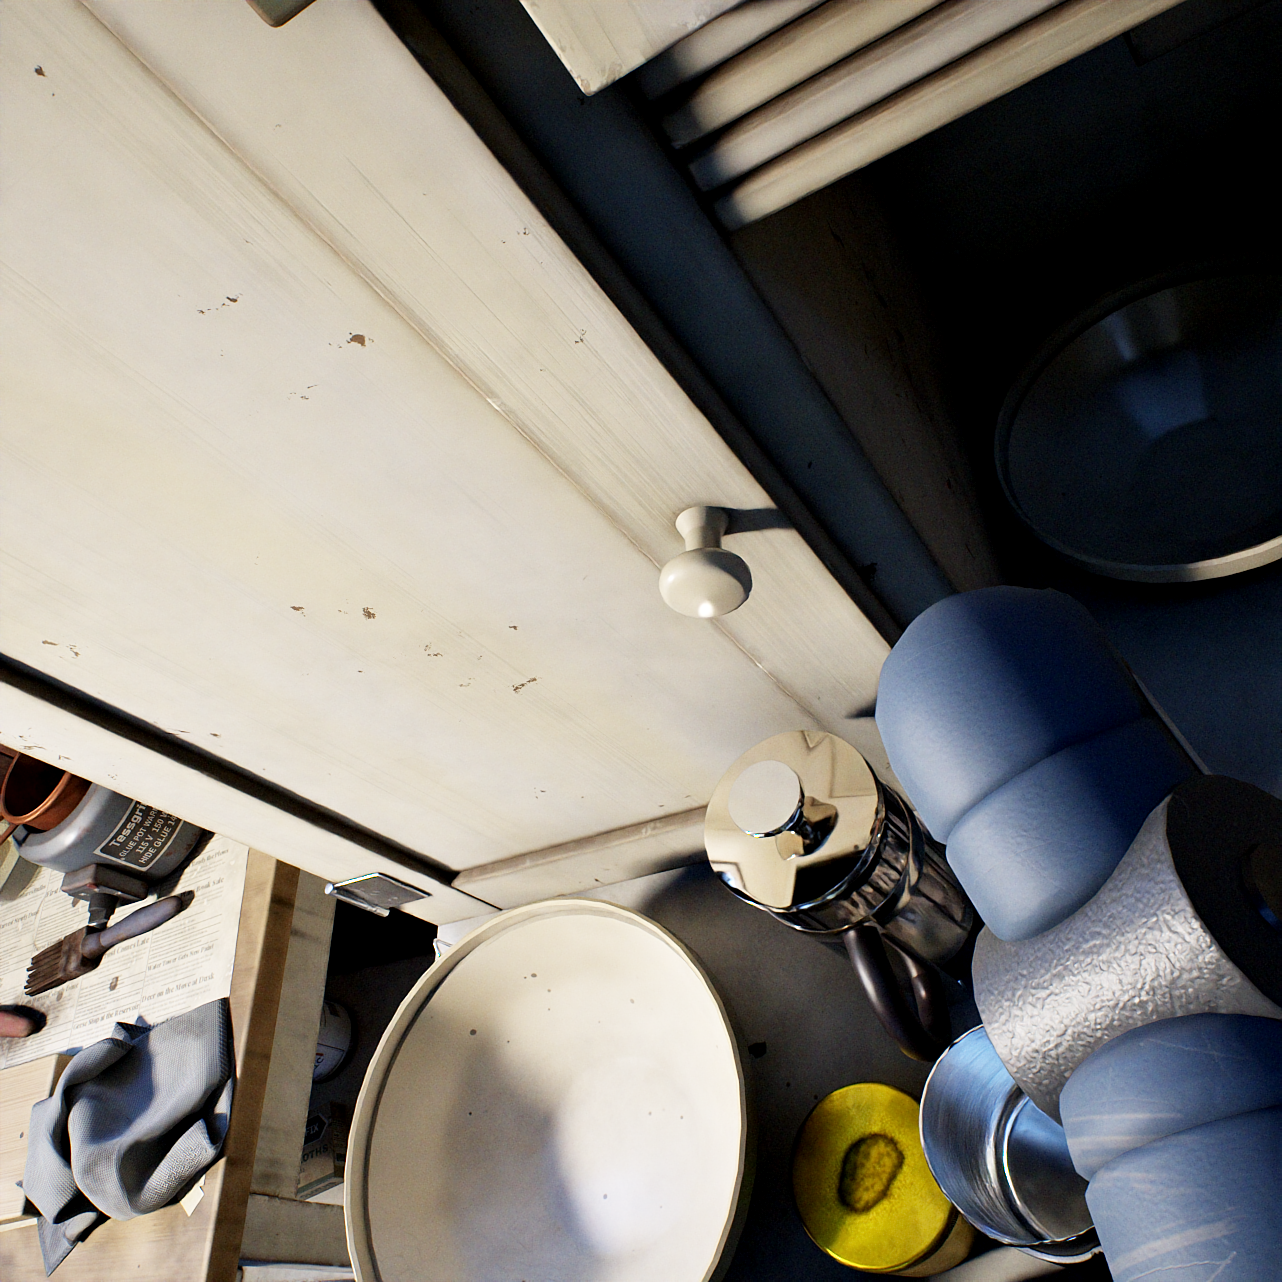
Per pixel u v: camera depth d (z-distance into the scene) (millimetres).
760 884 436
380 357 321
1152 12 254
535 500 375
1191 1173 58
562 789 563
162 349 317
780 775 429
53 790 983
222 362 322
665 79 268
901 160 602
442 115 252
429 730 509
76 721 483
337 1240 893
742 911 618
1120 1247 61
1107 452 607
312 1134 1473
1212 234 644
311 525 384
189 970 916
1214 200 625
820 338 368
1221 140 595
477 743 520
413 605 425
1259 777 508
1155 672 555
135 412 338
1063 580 605
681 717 502
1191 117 583
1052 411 606
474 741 518
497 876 642
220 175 272
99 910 933
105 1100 827
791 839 438
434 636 443
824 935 457
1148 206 628
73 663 456
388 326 311
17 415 338
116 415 339
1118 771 69
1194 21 473
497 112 266
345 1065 1534
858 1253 458
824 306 388
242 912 915
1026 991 71
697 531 367
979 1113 470
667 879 654
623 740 520
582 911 581
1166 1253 58
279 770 540
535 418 333
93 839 909
